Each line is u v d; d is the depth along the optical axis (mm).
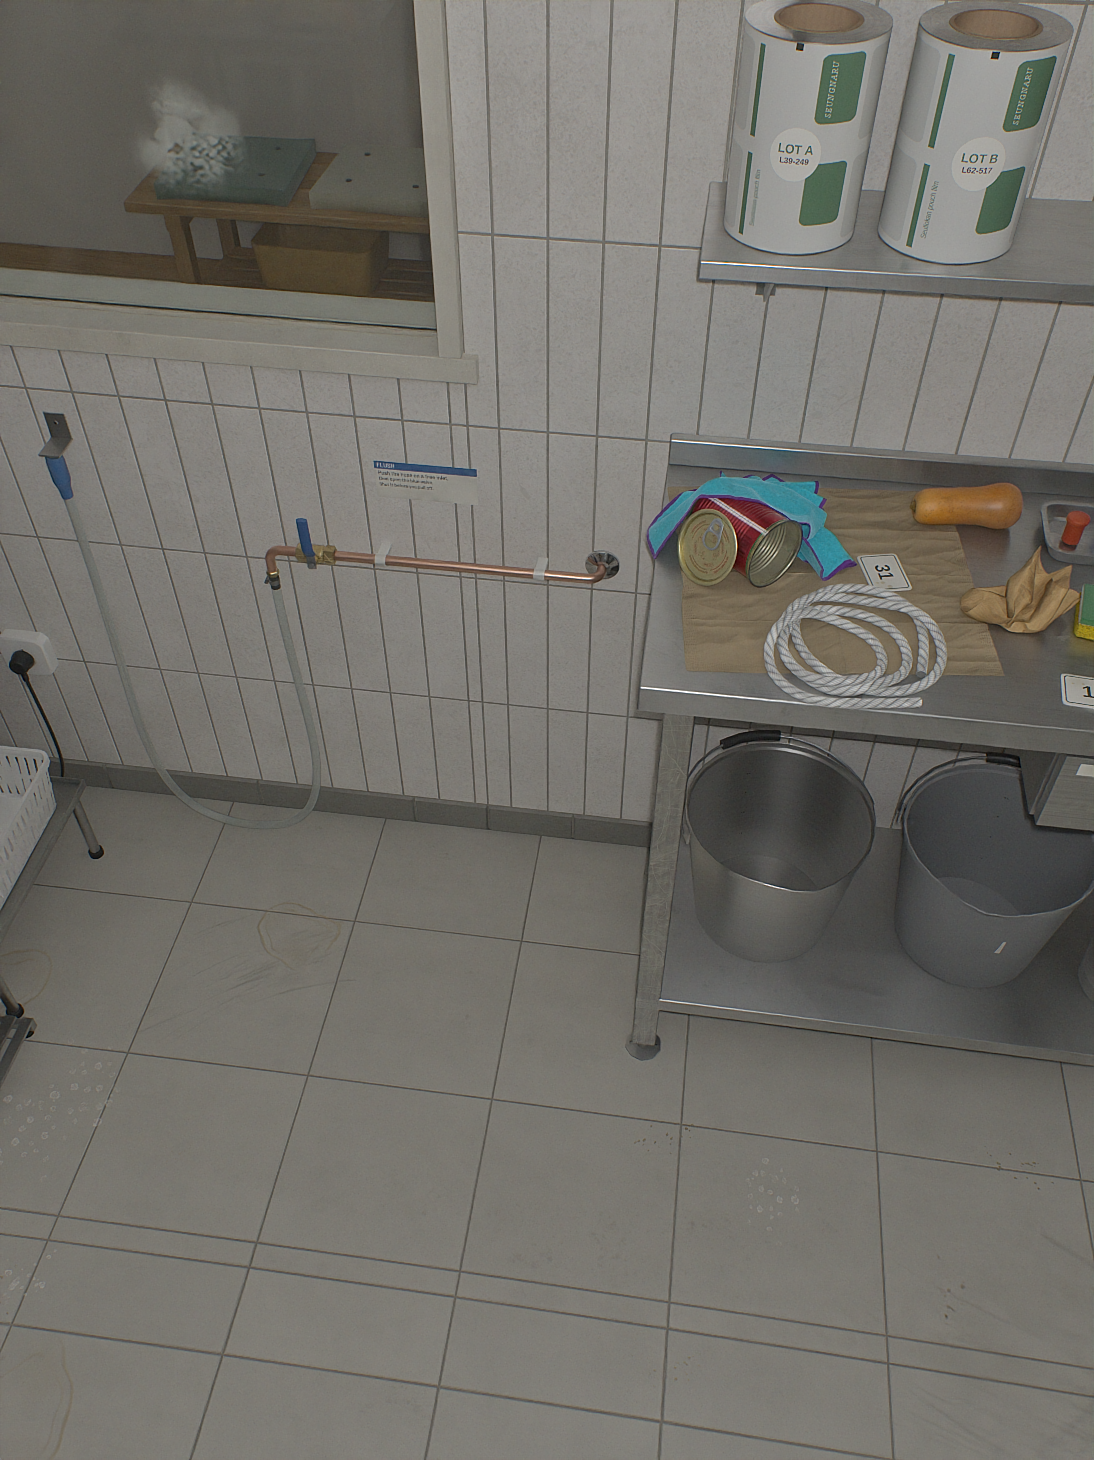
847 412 1609
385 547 1863
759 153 1240
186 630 2067
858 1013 1874
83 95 3486
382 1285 1763
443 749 2193
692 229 1466
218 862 2280
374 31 3258
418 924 2186
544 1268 1778
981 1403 1663
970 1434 1638
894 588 1490
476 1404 1657
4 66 3462
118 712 2242
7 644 2116
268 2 3246
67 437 1809
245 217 3216
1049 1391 1674
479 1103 1952
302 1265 1780
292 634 2039
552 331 1584
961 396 1572
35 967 2124
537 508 1786
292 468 1796
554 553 1841
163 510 1887
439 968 2123
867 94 1200
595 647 1966
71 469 1855
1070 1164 1890
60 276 1761
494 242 1511
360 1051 2014
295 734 2219
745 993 1896
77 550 1971
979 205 1235
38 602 2067
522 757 2179
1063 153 1354
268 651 2076
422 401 1685
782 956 1918
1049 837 1903
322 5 3232
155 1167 1880
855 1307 1744
